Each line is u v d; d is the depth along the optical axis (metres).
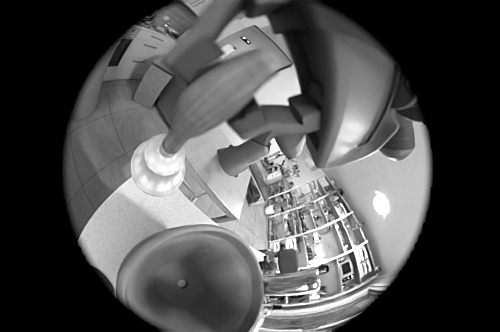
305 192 3.516
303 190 3.652
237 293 0.126
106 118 0.304
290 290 0.111
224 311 0.072
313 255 1.541
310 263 1.315
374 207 0.823
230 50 0.627
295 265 1.057
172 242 0.106
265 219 2.771
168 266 0.106
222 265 0.175
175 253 0.125
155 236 0.068
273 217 2.988
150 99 0.807
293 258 1.164
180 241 0.121
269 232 2.608
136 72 0.473
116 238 0.052
